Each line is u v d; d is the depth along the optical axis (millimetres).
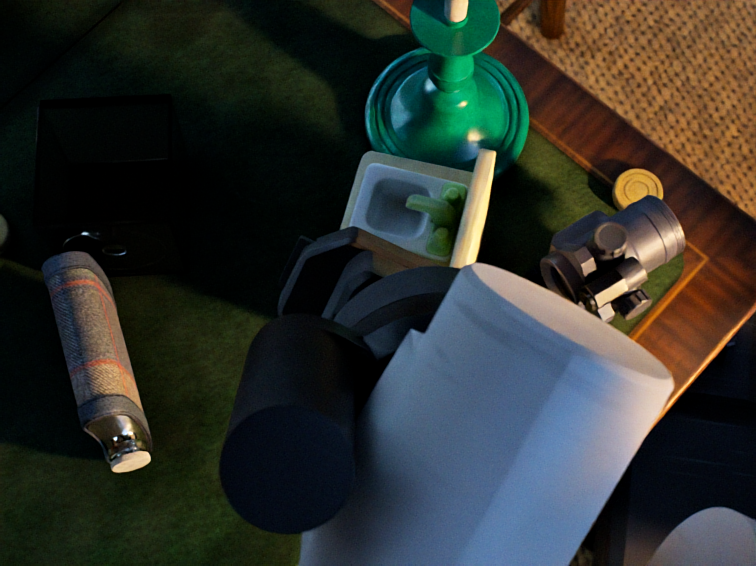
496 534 361
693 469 1349
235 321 840
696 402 1373
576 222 801
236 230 862
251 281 849
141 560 789
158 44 909
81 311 743
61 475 807
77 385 732
